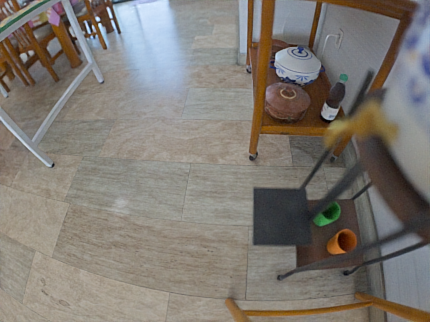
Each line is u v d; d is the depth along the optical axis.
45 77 1.843
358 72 0.828
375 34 0.649
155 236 0.816
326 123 0.840
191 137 1.132
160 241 0.802
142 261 0.751
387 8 0.372
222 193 0.920
